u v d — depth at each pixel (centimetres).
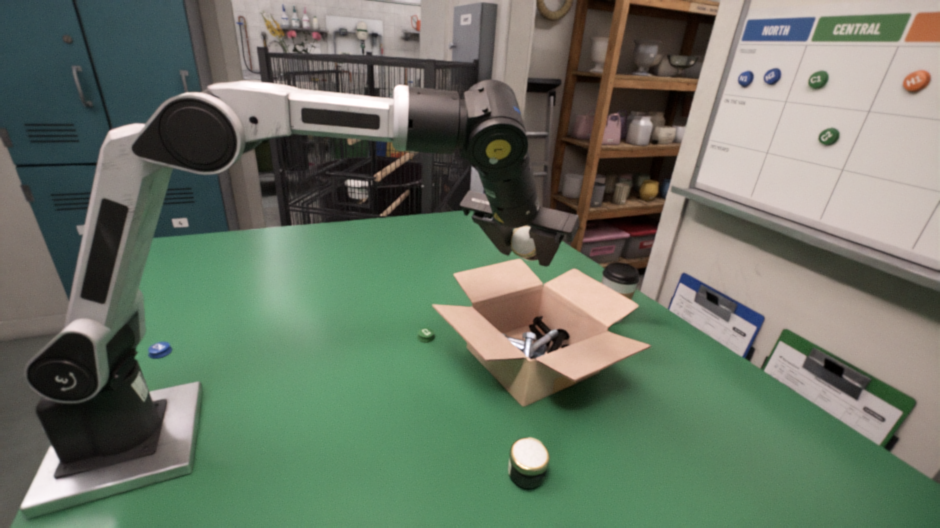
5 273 193.1
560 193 291.3
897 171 70.7
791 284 89.1
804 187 83.6
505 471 51.5
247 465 50.0
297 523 44.3
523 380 59.9
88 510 44.2
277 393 60.5
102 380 42.4
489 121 38.4
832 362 81.1
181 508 45.0
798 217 85.3
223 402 58.4
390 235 114.2
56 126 144.6
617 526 46.2
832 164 78.9
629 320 83.8
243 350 68.4
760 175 91.0
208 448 51.7
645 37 270.9
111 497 45.6
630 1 213.3
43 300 203.4
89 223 37.3
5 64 133.7
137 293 47.3
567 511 47.4
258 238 107.1
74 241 160.4
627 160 308.2
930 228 68.0
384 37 606.0
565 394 64.0
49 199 152.2
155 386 60.2
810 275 85.6
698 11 231.4
